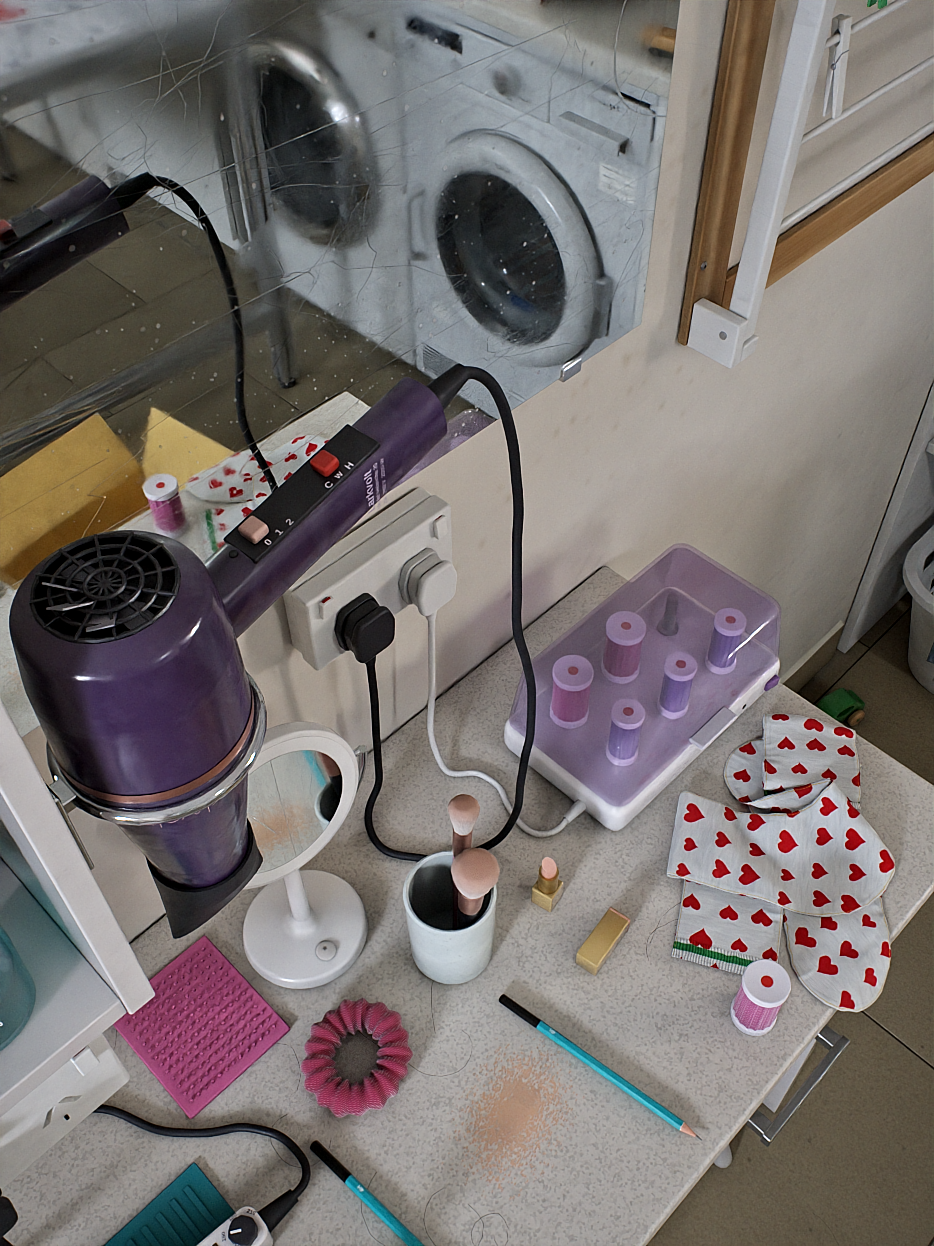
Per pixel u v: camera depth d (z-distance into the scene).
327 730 0.801
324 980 0.921
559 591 1.184
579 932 0.955
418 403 0.567
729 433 1.277
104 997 0.602
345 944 0.934
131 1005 0.605
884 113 1.128
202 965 0.935
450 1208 0.822
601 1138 0.852
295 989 0.926
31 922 0.629
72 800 0.523
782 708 1.100
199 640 0.475
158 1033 0.900
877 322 1.418
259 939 0.936
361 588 0.854
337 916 0.947
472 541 1.005
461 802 0.839
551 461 1.028
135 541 0.516
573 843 1.009
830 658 2.148
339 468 0.548
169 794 0.513
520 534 0.723
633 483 1.172
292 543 0.537
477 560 1.029
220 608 0.495
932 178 1.299
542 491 1.046
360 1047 0.896
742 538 1.488
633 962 0.938
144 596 0.487
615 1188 0.830
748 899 0.970
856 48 1.021
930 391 1.719
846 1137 1.615
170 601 0.469
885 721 2.067
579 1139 0.851
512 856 1.001
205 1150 0.848
